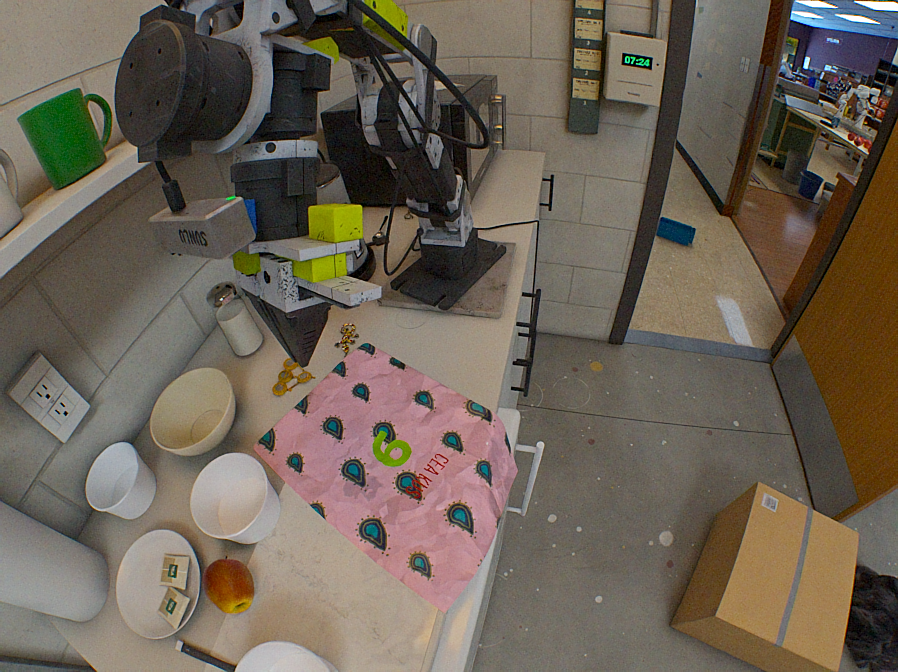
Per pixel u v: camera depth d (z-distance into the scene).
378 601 0.358
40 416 0.321
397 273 0.743
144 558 0.362
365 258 0.750
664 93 0.982
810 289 1.351
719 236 2.472
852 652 0.660
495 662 0.915
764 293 2.006
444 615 0.350
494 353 0.606
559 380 1.674
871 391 0.880
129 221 0.458
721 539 0.977
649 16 0.831
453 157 0.834
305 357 0.278
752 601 0.701
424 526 0.421
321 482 0.463
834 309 1.125
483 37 1.016
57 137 0.237
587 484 1.327
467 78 0.995
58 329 0.361
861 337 0.957
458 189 0.564
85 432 0.410
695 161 3.275
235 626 0.324
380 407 0.544
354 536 0.412
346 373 0.588
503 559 1.161
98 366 0.434
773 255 2.302
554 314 1.780
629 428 1.475
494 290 0.691
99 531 0.385
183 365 0.619
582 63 0.985
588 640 0.934
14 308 0.292
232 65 0.140
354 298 0.192
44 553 0.252
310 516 0.431
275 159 0.203
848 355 1.025
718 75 2.490
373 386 0.572
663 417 1.492
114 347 0.463
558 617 1.002
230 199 0.171
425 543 0.406
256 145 0.198
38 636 0.269
